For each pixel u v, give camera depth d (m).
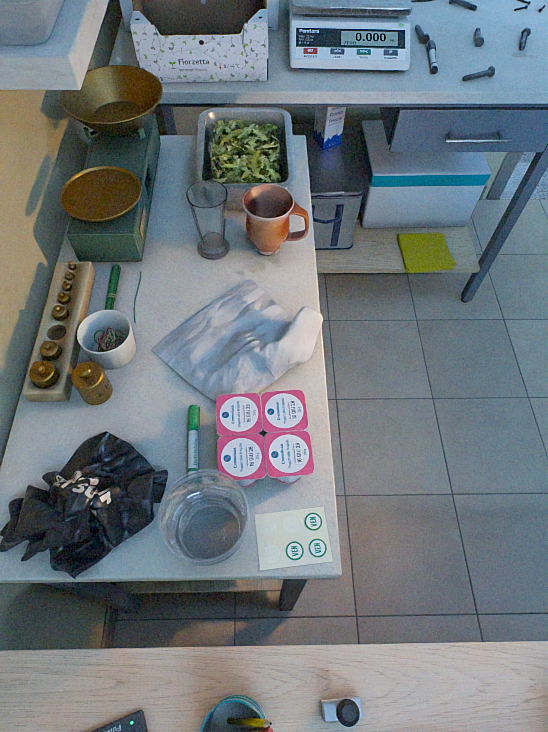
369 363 1.778
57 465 0.744
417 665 0.651
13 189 0.830
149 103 0.999
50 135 0.977
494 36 1.307
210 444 0.764
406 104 1.234
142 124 0.970
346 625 1.348
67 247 0.973
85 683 0.637
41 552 0.681
